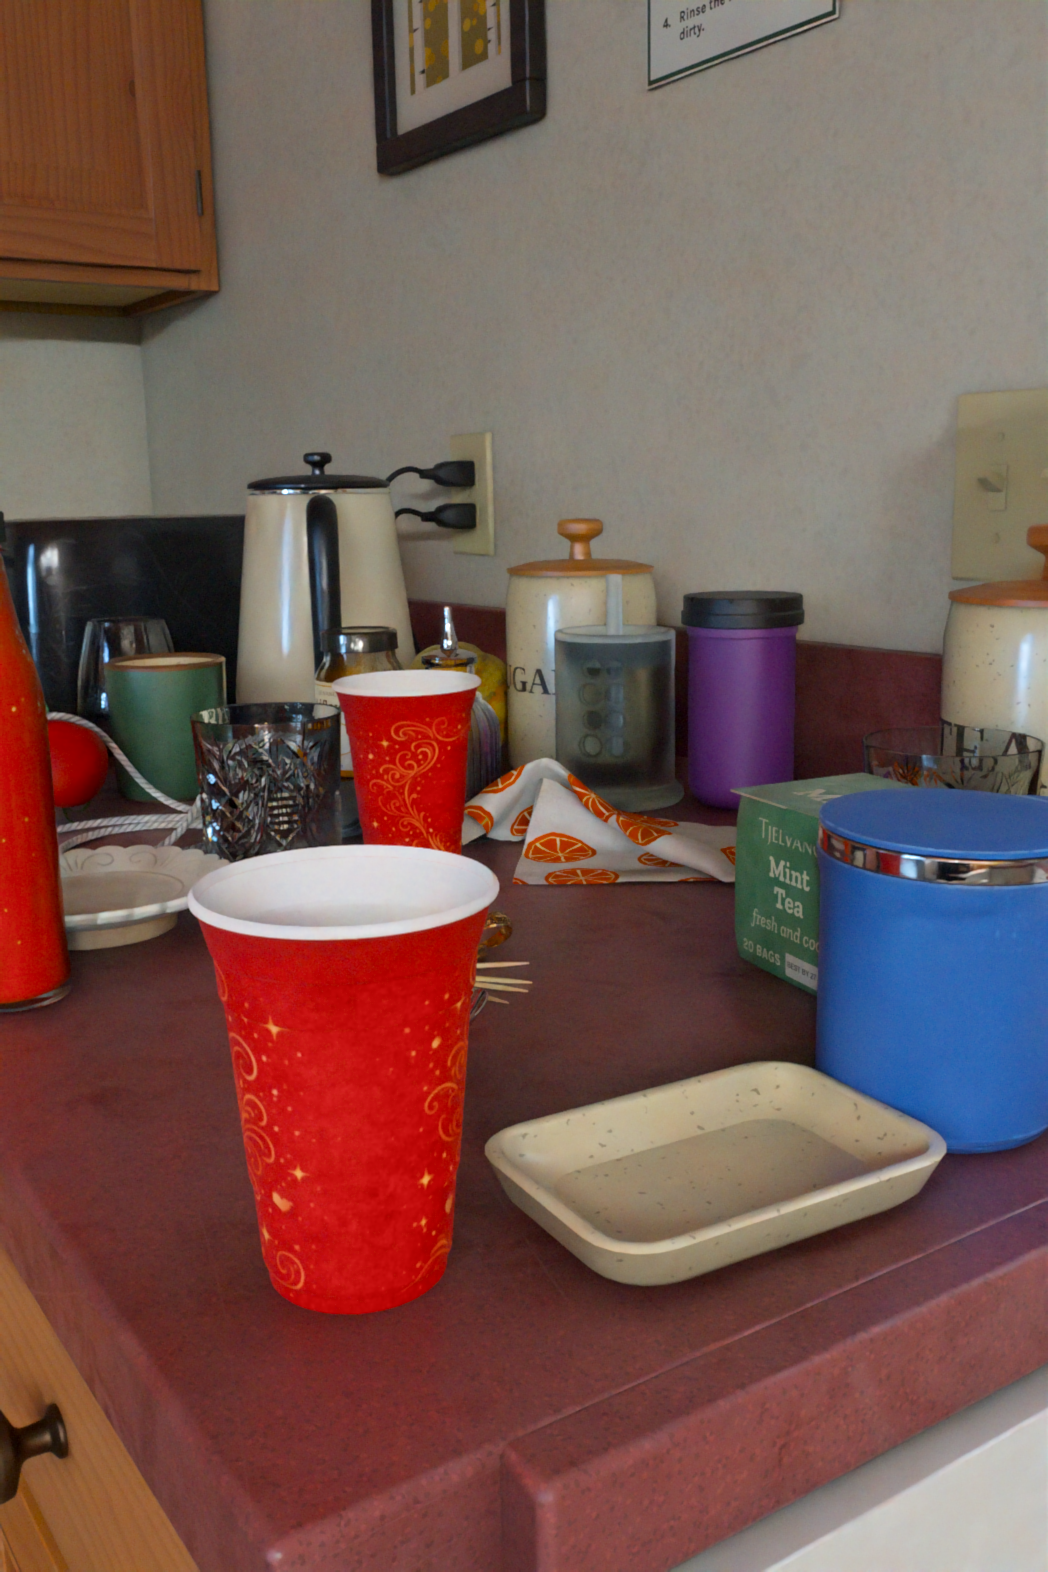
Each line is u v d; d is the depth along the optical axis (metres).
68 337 2.014
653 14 1.071
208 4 1.729
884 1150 0.438
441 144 1.302
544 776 0.866
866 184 0.929
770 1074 0.481
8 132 1.619
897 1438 0.370
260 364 1.738
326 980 0.340
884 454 0.946
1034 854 0.427
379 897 0.408
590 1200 0.417
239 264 1.751
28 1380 0.574
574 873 0.789
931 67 0.876
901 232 0.911
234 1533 0.305
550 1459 0.315
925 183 0.890
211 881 0.381
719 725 0.924
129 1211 0.427
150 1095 0.510
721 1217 0.406
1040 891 0.431
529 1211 0.407
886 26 0.900
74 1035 0.568
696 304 1.078
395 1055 0.352
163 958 0.660
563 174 1.193
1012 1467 0.384
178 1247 0.406
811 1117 0.464
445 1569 0.315
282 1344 0.359
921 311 0.906
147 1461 0.357
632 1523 0.320
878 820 0.458
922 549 0.930
